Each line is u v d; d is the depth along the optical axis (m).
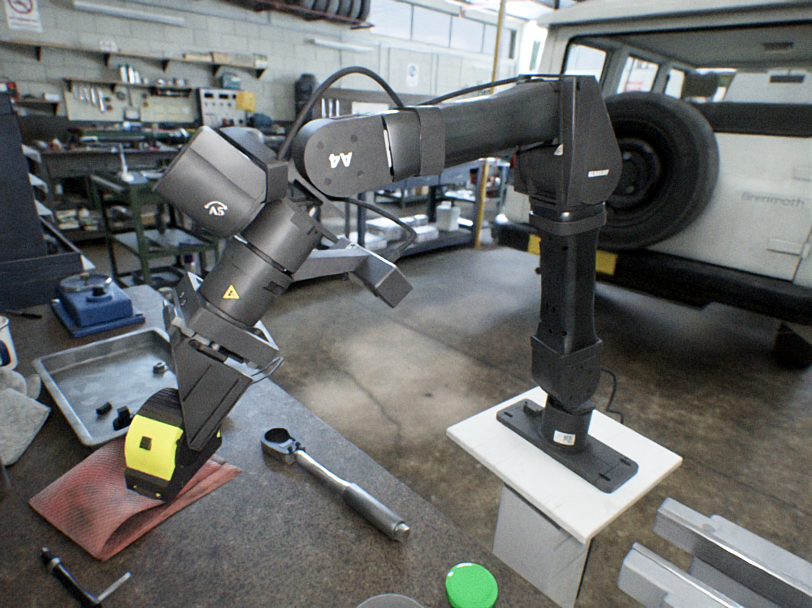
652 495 1.813
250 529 0.525
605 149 0.458
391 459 1.930
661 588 0.340
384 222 4.508
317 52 7.935
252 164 0.353
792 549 1.611
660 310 3.599
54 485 0.550
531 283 4.037
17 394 0.660
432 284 3.895
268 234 0.380
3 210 1.081
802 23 1.917
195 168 0.337
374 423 2.144
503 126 0.425
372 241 4.135
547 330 0.583
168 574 0.471
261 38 7.226
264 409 0.732
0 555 0.482
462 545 0.519
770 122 2.836
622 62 3.263
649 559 0.360
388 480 0.605
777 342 2.752
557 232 0.498
